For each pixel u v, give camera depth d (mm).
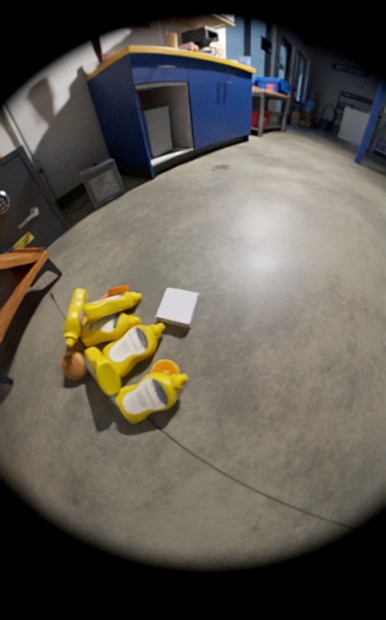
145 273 644
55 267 630
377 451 263
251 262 644
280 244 689
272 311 539
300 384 417
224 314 544
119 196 1021
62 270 697
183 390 434
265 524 213
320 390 400
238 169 1129
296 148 1617
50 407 385
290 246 682
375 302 522
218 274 622
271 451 331
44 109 513
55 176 880
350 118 2402
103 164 787
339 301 539
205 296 580
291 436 345
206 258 664
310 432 343
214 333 514
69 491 243
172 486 290
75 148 872
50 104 518
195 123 1021
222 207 842
